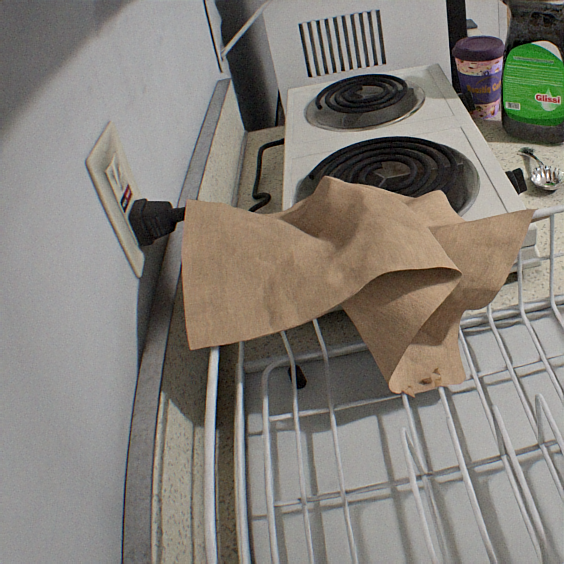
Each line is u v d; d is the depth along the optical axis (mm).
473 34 1392
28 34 269
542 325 523
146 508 276
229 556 343
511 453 312
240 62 1074
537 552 324
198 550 322
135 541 254
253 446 422
